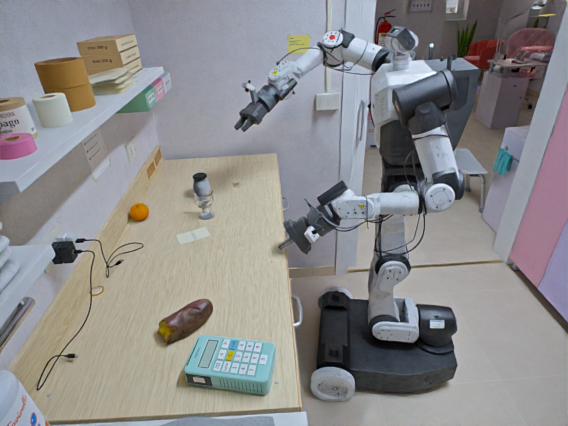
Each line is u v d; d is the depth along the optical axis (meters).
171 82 1.790
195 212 1.470
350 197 1.076
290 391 0.795
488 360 1.845
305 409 1.680
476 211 3.039
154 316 1.002
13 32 0.856
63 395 0.811
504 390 1.704
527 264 2.204
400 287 2.326
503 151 2.517
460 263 2.489
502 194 2.646
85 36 1.207
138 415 0.764
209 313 0.959
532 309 2.112
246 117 1.477
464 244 2.668
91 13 1.258
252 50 1.728
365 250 2.668
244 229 1.347
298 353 1.943
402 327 1.651
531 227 2.156
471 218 2.953
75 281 1.032
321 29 1.691
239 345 0.843
